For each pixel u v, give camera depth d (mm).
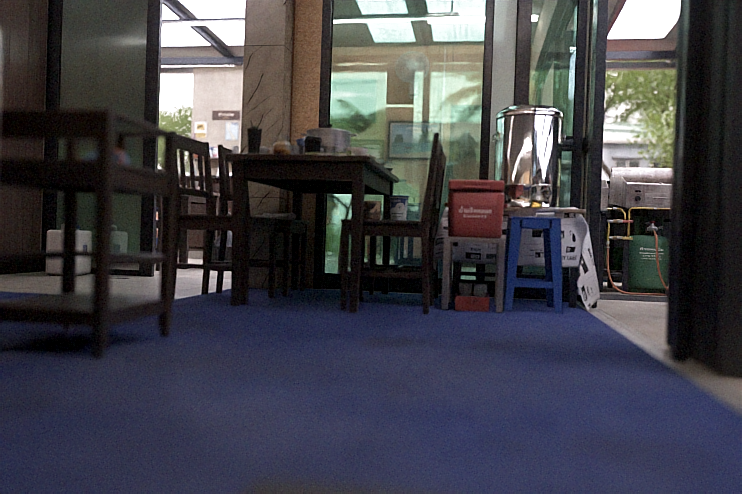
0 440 1080
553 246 3327
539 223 3341
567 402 1470
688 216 2044
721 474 1037
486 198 3255
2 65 4517
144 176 1991
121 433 1138
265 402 1379
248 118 4192
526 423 1289
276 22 4158
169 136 2167
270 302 3346
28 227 4836
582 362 1969
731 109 1788
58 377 1540
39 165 1801
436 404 1412
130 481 925
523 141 3656
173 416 1253
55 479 923
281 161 3103
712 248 1887
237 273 3130
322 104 4290
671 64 8981
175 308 2955
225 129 9507
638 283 4852
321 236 4294
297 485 926
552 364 1920
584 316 3207
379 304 3434
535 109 3637
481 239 3250
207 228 3246
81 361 1730
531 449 1129
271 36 4164
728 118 1801
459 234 3285
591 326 2830
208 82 9550
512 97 4091
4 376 1531
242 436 1145
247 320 2640
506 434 1211
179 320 2571
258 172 3122
